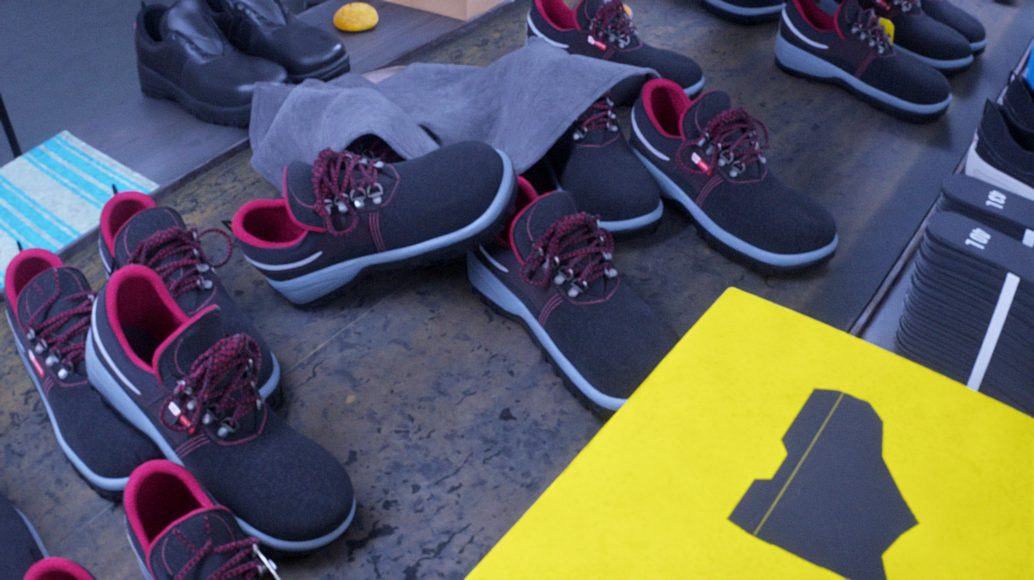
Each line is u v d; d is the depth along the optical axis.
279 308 1.057
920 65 1.400
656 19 1.652
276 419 0.810
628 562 0.383
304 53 1.391
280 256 0.979
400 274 1.104
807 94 1.455
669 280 1.100
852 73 1.431
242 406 0.772
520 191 1.047
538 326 0.987
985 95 1.498
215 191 1.234
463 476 0.884
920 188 1.262
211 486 0.772
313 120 1.150
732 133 1.115
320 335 1.025
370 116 1.089
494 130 1.282
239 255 1.130
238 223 0.987
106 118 1.397
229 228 0.996
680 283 1.096
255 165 1.206
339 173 0.956
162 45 1.362
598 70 1.163
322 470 0.799
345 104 1.105
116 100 3.032
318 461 0.803
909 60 1.405
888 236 1.174
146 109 1.413
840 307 1.068
